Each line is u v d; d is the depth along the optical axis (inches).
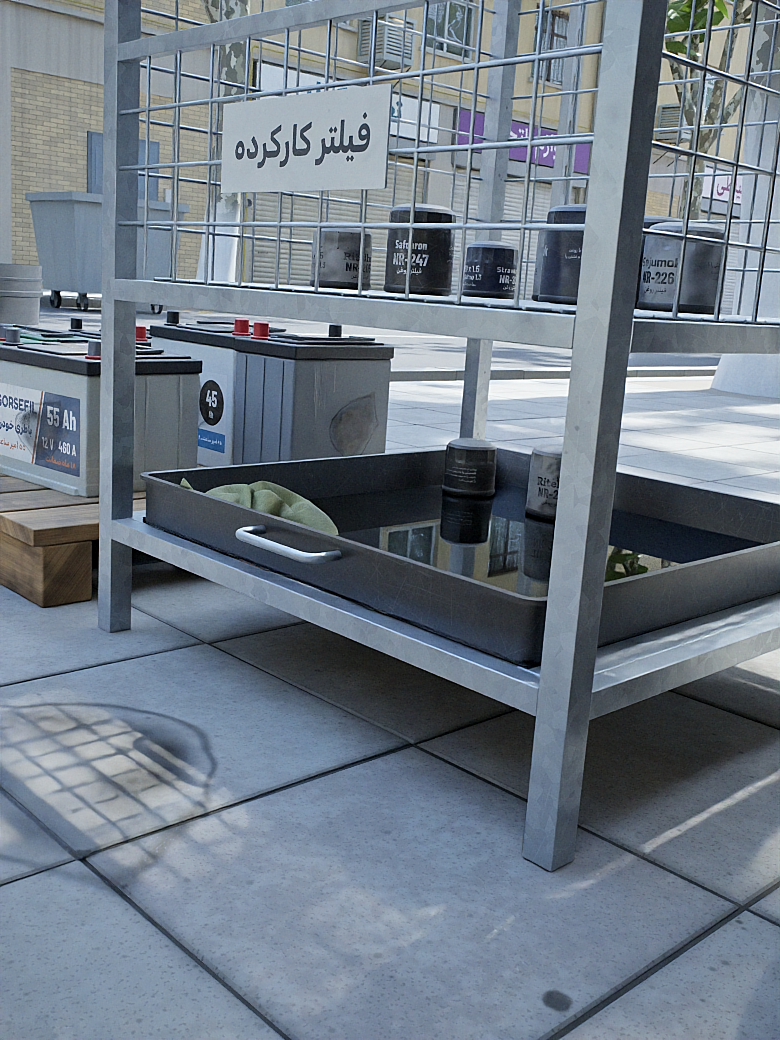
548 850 27.74
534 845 28.08
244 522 37.48
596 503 25.96
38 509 48.91
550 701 27.23
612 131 24.35
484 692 28.86
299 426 55.73
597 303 25.08
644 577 31.39
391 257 40.96
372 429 59.72
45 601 46.21
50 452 53.50
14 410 55.34
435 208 40.21
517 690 28.00
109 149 40.16
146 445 53.80
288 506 42.08
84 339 59.10
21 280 78.99
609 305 24.84
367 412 58.98
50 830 28.15
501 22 52.66
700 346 27.81
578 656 26.70
